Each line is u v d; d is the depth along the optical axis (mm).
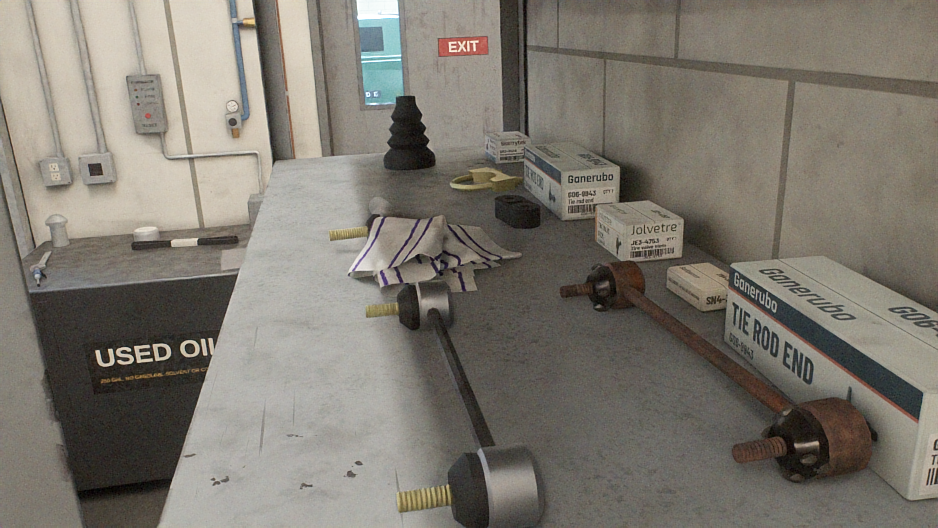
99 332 2598
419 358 523
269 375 507
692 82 740
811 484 368
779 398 403
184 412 2747
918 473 345
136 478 2791
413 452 409
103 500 2810
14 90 2960
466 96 3459
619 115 933
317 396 475
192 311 2637
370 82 7470
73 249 2984
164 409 2729
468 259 689
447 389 478
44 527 179
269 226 887
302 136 3223
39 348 166
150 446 2763
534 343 539
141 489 2868
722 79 684
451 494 336
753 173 649
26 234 3072
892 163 487
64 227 3032
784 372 450
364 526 351
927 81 452
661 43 799
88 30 2944
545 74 1227
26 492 176
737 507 353
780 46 593
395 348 541
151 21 2976
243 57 3081
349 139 3418
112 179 3078
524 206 848
